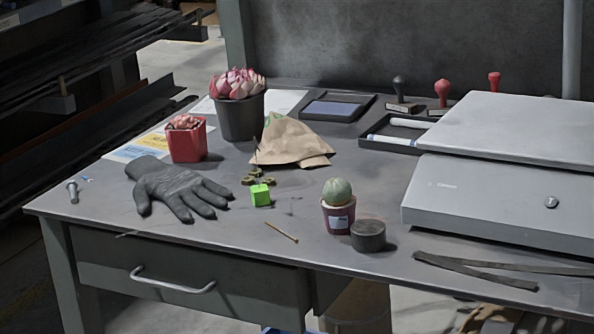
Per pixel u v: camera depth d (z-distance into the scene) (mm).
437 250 1316
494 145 1366
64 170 3430
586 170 1288
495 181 1331
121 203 1548
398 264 1291
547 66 1768
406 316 2748
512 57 1794
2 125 3744
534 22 1747
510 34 1778
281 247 1364
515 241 1288
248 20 2030
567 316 1157
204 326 2796
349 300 2344
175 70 5099
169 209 1512
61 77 3191
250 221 1448
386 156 1625
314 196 1507
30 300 3023
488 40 1803
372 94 1896
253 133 1740
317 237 1382
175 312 2881
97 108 4062
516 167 1339
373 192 1501
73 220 1523
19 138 3833
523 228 1274
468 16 1804
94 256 1579
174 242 1489
